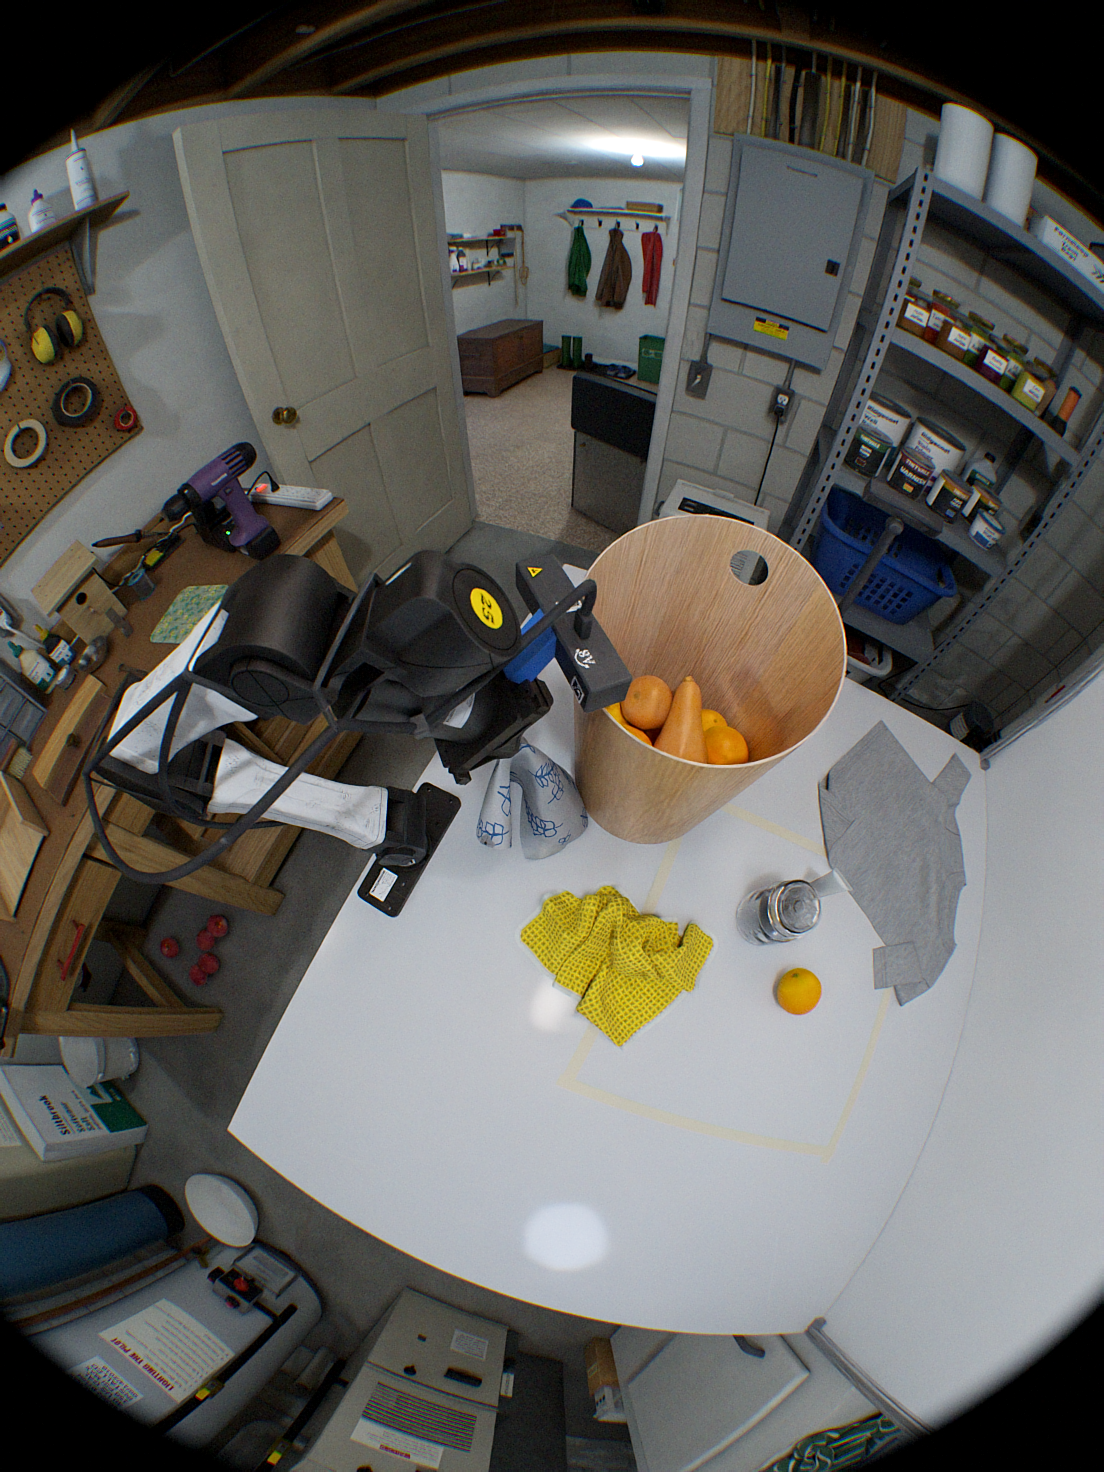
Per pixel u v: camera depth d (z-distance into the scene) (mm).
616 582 459
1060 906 349
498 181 1731
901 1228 258
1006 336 369
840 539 1039
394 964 548
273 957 1213
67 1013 504
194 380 711
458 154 1038
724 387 1083
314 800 420
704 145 366
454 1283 699
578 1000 521
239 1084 992
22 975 373
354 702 233
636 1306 286
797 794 657
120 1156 663
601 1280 318
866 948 536
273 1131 415
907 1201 294
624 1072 482
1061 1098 173
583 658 269
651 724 536
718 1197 379
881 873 586
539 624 244
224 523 772
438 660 215
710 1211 369
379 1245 758
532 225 2348
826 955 538
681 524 416
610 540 2091
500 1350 471
